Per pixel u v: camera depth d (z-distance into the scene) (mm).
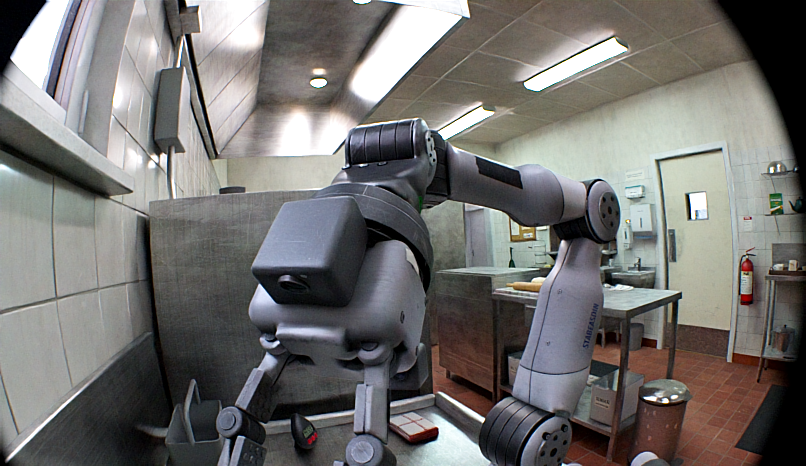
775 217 1745
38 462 191
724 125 2268
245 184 4715
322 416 829
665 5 1551
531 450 284
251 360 846
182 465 502
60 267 349
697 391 2124
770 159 1832
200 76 1263
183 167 1347
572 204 306
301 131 2662
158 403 663
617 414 1644
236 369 834
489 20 2230
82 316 406
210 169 2457
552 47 2545
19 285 246
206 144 2083
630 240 3624
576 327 308
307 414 891
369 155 213
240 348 837
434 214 4700
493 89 3570
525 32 2355
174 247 782
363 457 108
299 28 1592
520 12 2078
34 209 281
